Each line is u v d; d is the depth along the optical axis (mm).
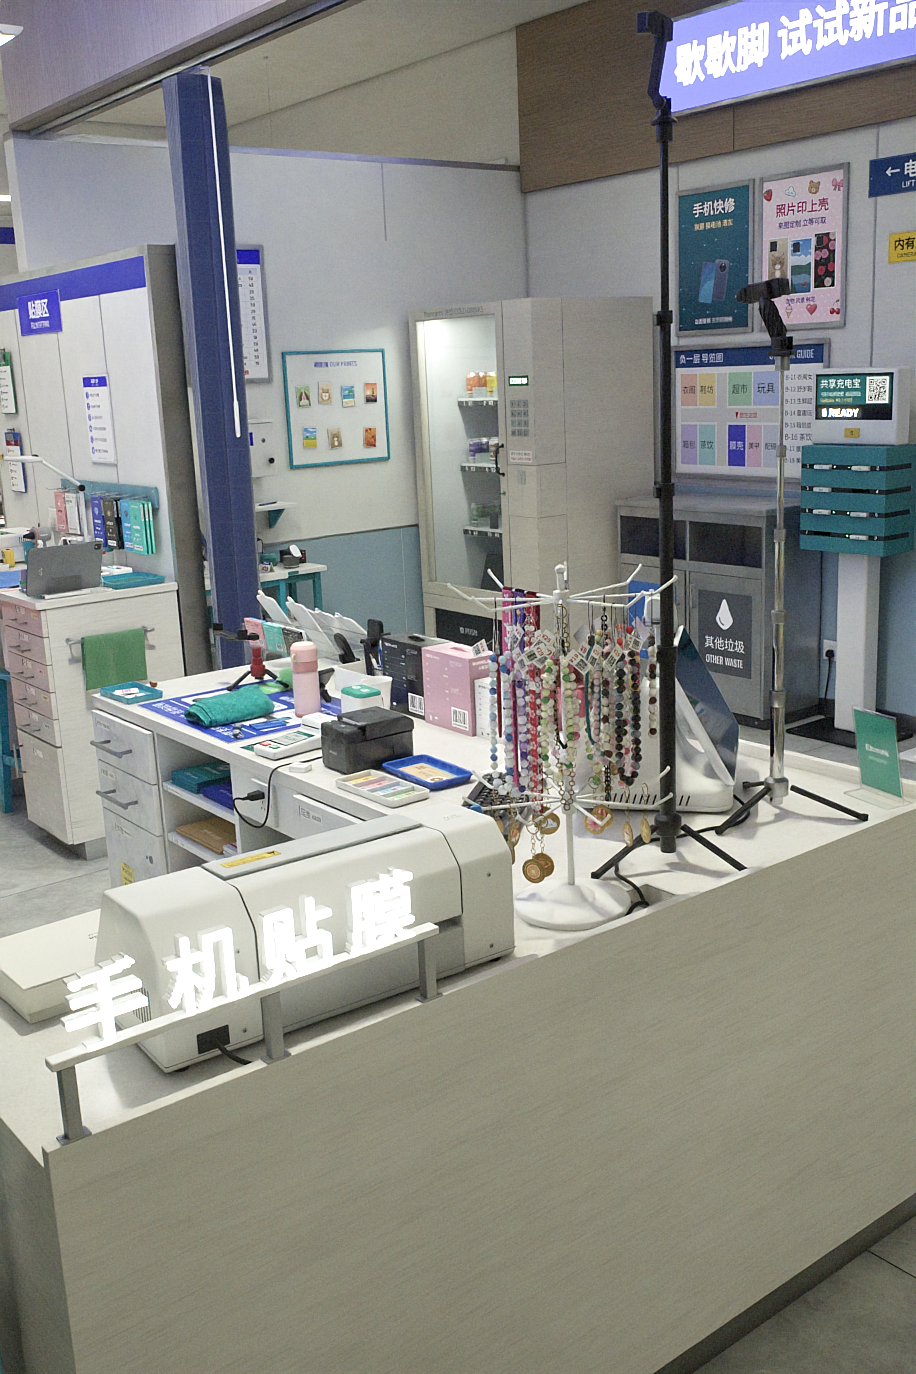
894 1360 2128
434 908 1689
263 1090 1487
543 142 6591
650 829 1930
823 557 5753
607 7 6112
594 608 6266
